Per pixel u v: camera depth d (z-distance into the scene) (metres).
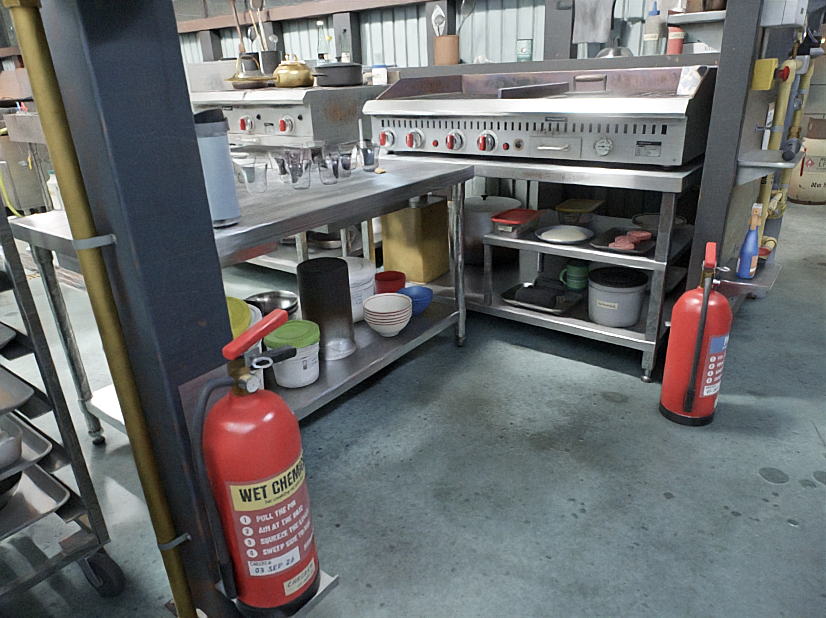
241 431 0.868
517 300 2.233
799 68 1.871
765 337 2.236
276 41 3.713
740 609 1.142
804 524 1.341
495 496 1.474
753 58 1.514
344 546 1.339
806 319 2.371
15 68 6.325
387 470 1.588
